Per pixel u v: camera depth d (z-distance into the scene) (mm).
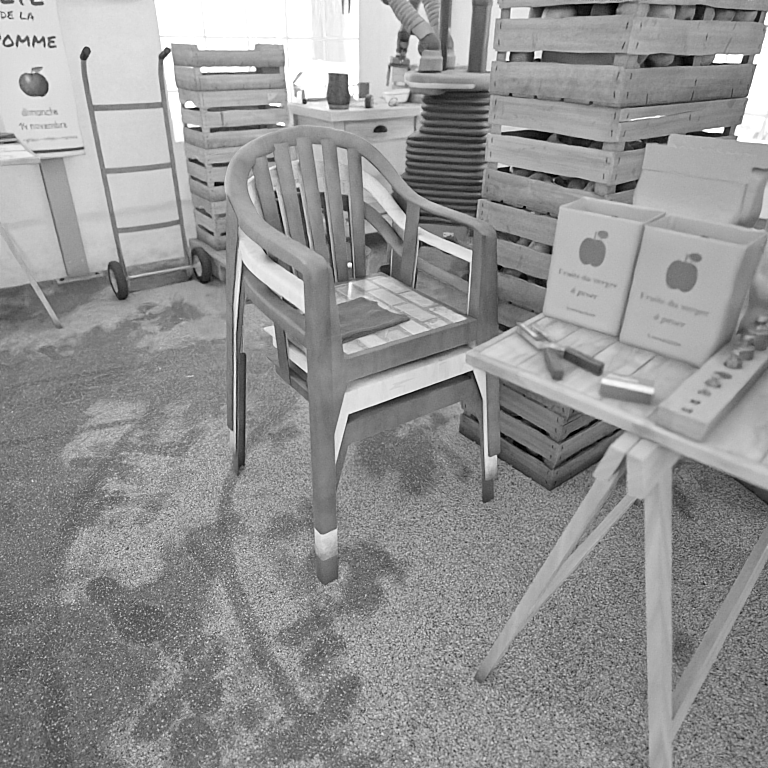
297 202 1621
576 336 1068
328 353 1302
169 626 1430
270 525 1728
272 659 1358
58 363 2546
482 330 1554
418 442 2090
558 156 1515
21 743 1191
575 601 1510
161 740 1200
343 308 1556
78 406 2258
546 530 1726
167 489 1856
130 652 1369
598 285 1055
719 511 1806
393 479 1914
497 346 1031
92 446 2043
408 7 2778
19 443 2052
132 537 1679
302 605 1488
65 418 2187
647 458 804
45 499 1809
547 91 1482
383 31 3927
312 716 1246
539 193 1592
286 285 1334
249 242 1497
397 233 1811
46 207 3232
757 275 1011
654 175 1131
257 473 1930
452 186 3151
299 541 1675
